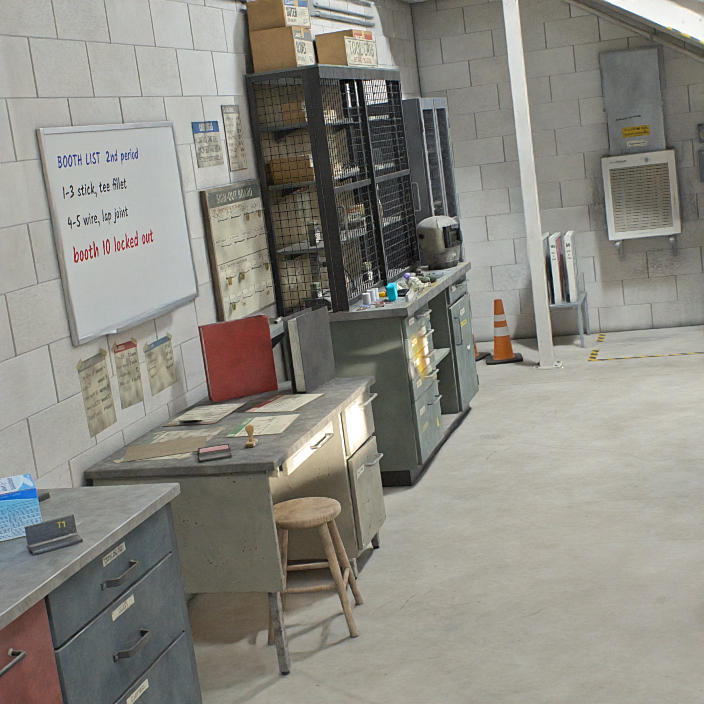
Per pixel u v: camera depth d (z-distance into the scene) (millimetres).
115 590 3025
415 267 7501
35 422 3992
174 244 5085
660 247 9455
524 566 4910
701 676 3795
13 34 4038
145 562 3188
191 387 5171
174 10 5289
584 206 9548
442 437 6646
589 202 9531
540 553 5032
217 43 5729
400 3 9291
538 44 9397
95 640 2914
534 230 8485
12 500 3029
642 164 9096
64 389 4181
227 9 5885
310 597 4875
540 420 7201
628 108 9110
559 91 9425
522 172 8427
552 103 9457
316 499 4627
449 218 7386
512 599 4591
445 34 9571
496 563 4983
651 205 9147
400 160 7617
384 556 5236
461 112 9659
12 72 4015
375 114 6899
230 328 5100
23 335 3962
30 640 2651
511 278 9816
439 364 7162
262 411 4800
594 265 9620
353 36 7035
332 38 7073
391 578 4968
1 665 2541
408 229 7436
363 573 5066
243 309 5711
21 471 3894
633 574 4681
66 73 4354
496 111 9584
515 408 7575
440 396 6504
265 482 4069
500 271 9828
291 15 6051
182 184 5194
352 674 4128
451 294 7137
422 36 9622
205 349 5077
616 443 6508
